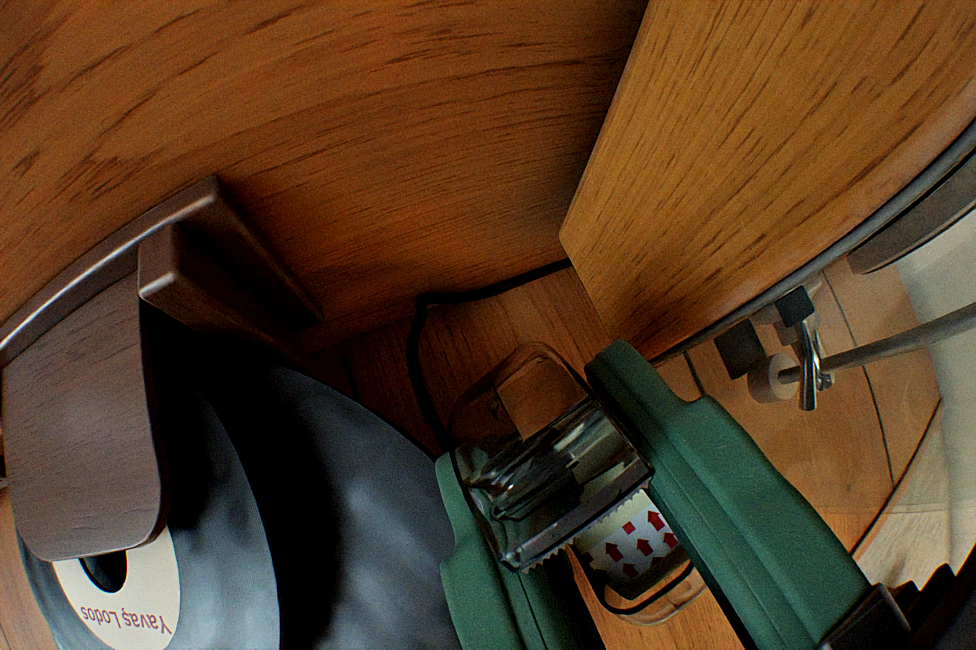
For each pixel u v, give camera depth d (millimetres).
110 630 78
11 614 157
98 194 82
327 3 71
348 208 152
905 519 234
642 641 215
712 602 221
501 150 155
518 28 98
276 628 88
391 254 199
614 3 94
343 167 130
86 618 77
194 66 69
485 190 178
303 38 78
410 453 135
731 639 207
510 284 293
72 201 77
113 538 78
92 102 57
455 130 134
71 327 99
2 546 191
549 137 156
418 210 173
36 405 89
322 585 119
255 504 100
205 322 119
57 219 77
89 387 92
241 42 70
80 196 77
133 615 82
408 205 167
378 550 124
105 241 96
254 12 64
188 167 96
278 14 68
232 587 91
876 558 226
